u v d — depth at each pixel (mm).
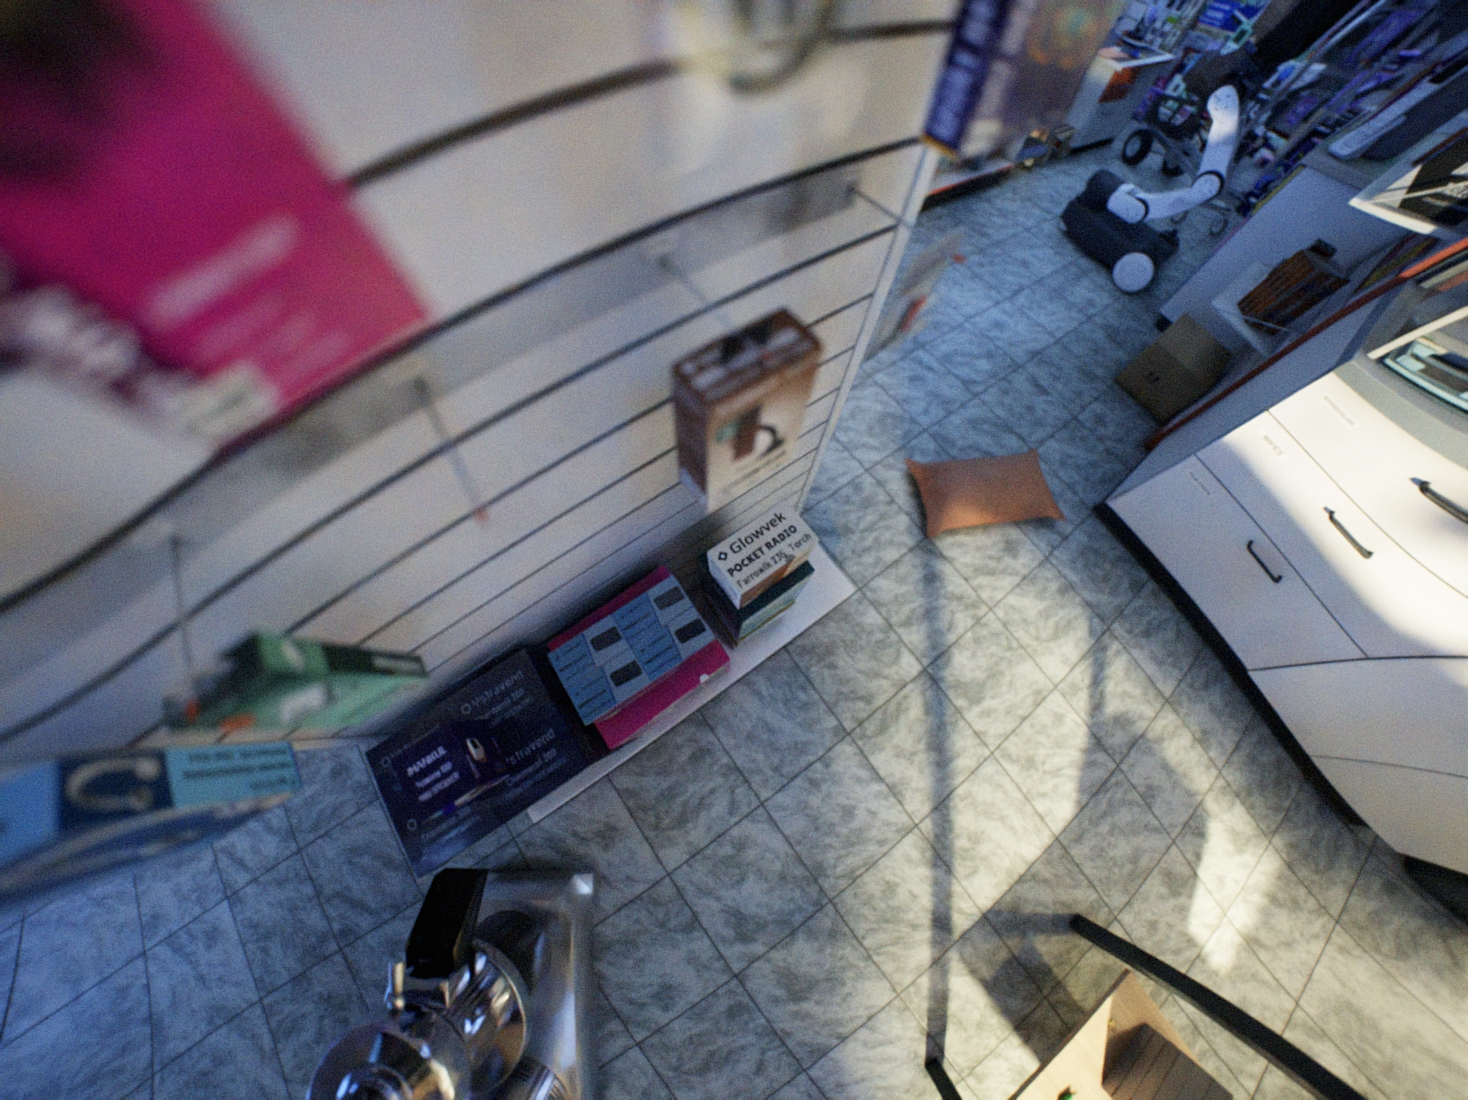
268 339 114
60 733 282
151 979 928
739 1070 926
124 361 90
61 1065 869
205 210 82
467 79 171
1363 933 979
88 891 996
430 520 408
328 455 284
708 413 295
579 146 229
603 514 612
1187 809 1133
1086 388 1716
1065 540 1459
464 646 672
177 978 931
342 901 1041
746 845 1131
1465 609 677
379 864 1084
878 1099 891
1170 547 1253
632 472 577
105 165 68
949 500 1398
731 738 1231
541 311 304
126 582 237
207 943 967
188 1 61
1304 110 2787
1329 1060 884
